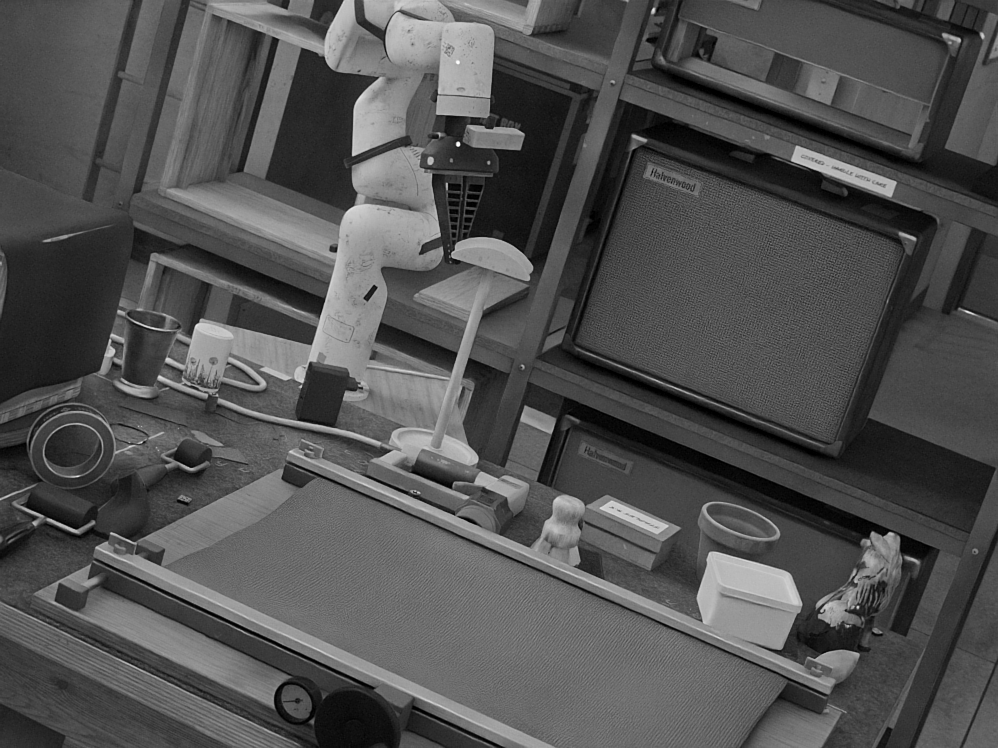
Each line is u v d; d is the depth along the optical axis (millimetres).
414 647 2385
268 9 4548
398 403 3481
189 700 2196
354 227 3343
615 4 8190
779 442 4147
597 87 4067
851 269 4036
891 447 4349
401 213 3383
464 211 3008
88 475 2582
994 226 3848
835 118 4040
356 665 2218
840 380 4083
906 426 7321
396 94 3397
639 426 4158
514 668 2423
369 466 2897
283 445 2937
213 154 4651
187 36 6307
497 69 7759
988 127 9076
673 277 4158
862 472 4122
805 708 2562
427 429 3403
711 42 9247
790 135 3949
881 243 4008
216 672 2201
